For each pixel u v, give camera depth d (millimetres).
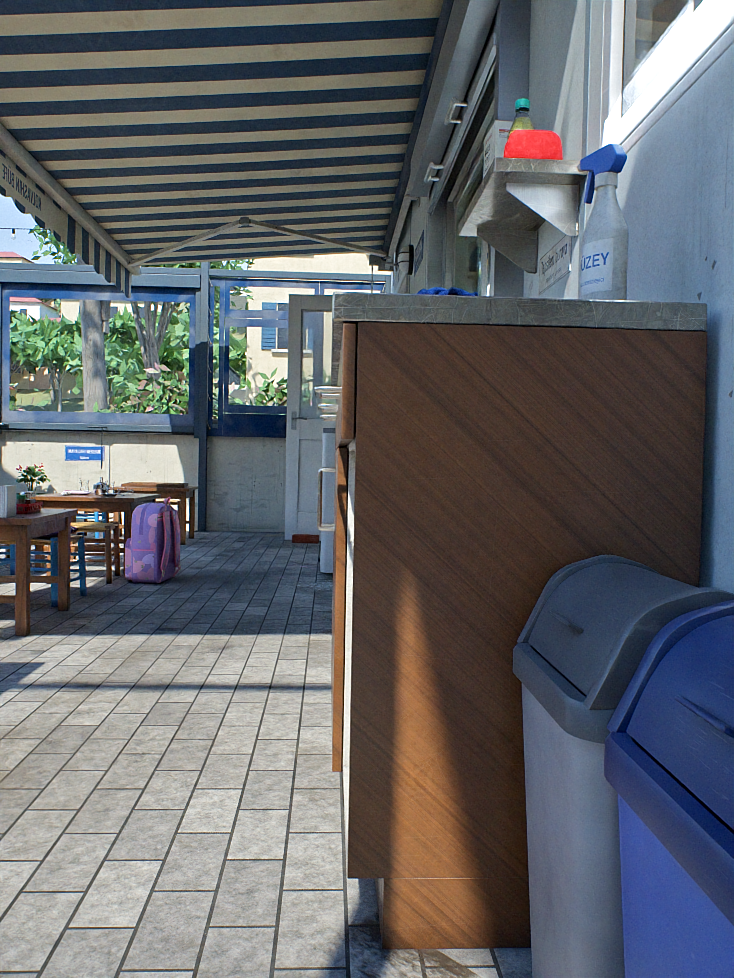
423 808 1131
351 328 1106
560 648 932
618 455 1129
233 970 1083
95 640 3011
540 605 1059
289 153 4674
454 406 1115
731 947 498
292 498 6866
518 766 1136
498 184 1817
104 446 7592
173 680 2491
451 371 1113
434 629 1124
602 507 1130
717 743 570
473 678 1129
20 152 4291
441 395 1113
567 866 855
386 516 1115
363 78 3814
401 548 1118
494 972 1090
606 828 798
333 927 1188
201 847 1424
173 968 1085
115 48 3395
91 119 4057
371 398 1108
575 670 864
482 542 1123
